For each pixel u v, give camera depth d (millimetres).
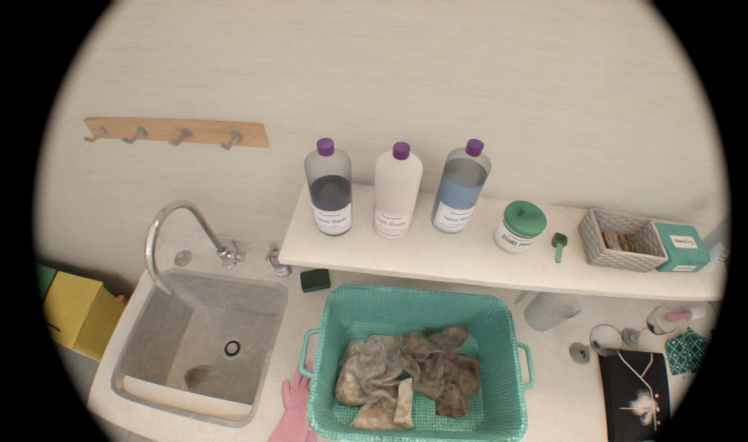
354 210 713
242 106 617
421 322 920
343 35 489
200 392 1009
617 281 626
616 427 738
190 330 1142
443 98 565
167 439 706
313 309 964
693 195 669
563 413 799
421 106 583
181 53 528
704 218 726
